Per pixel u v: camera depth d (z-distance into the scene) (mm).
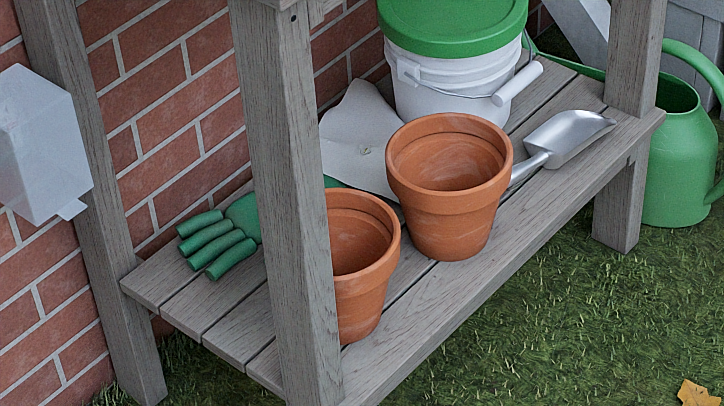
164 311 1669
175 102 1778
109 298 1764
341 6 1973
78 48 1493
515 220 1750
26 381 1785
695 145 2004
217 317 1656
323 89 2028
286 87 1211
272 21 1165
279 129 1255
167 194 1847
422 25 1751
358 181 1801
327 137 1882
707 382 1880
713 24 2179
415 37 1727
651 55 1815
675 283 2020
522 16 1751
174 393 1920
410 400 1887
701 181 2044
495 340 1958
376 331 1625
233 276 1705
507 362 1920
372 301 1563
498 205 1778
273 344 1619
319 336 1446
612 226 2049
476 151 1704
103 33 1621
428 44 1724
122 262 1712
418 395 1893
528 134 1873
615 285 2024
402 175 1687
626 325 1965
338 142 1868
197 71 1786
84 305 1811
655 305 1990
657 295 2004
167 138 1797
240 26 1202
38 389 1811
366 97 1933
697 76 2264
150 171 1799
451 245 1671
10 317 1708
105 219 1651
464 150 1713
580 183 1794
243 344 1621
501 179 1608
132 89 1703
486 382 1903
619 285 2023
